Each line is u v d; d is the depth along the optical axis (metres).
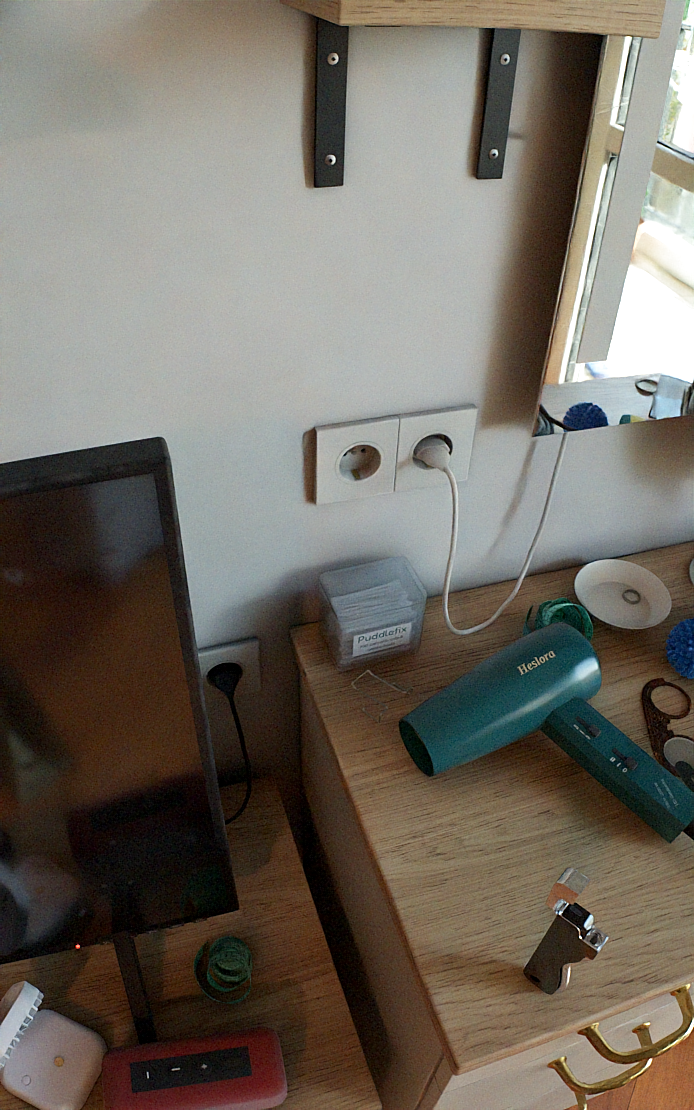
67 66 0.457
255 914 0.863
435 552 0.859
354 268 0.617
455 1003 0.576
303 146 0.541
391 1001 0.770
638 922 0.625
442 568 0.879
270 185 0.553
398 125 0.550
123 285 0.568
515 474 0.820
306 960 0.826
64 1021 0.740
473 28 0.516
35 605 0.460
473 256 0.640
